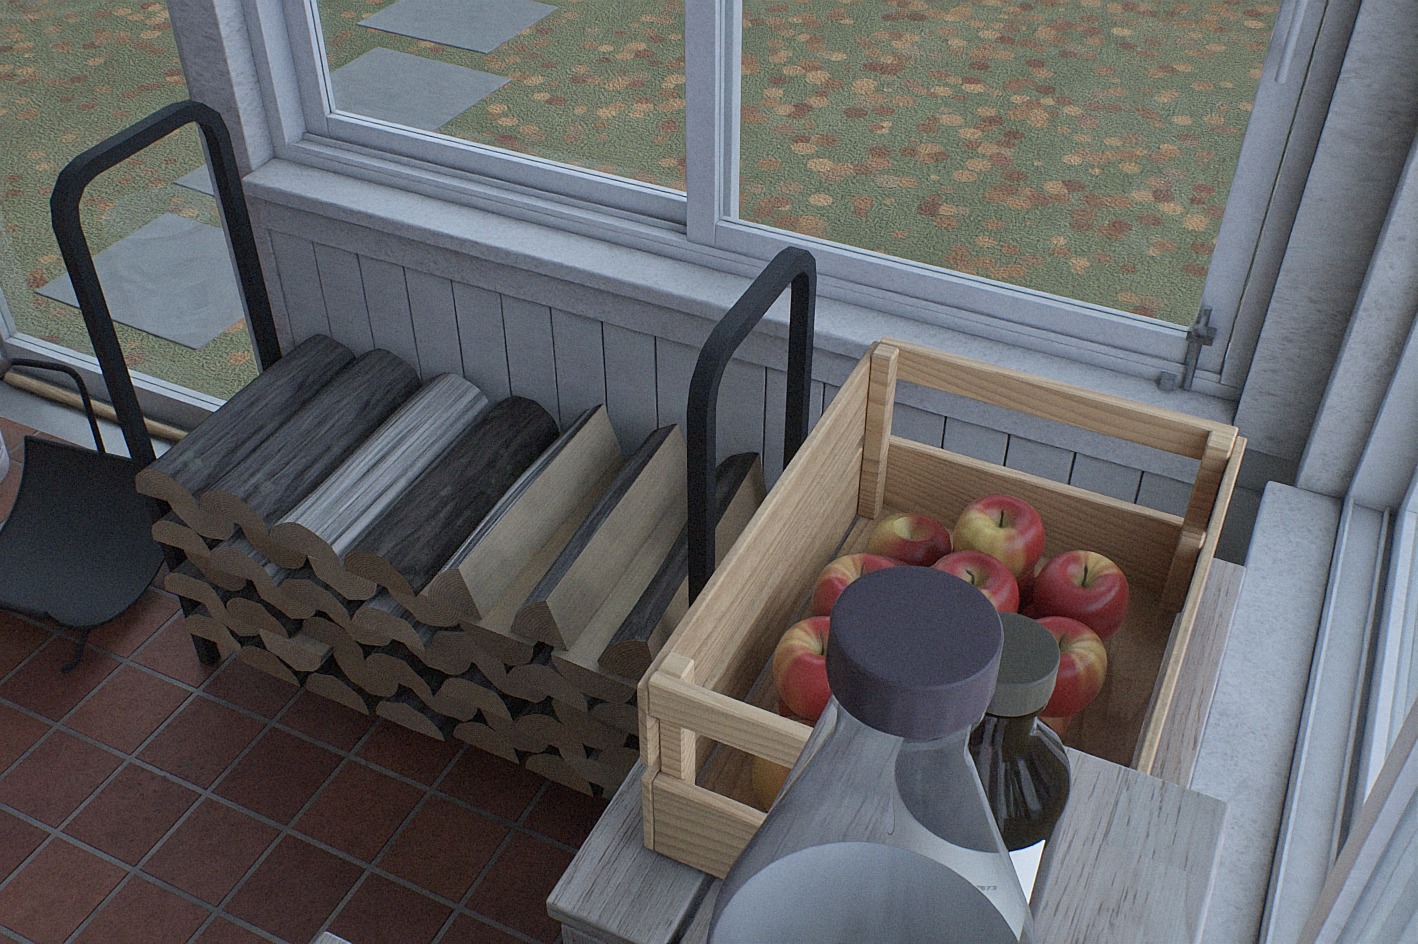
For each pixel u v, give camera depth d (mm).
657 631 1794
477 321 2194
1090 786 574
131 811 2179
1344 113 1440
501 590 1935
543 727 1975
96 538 2587
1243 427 1704
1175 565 1221
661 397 2114
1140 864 545
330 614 2080
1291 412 1664
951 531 1337
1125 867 544
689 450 1590
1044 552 1304
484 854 2120
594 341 2107
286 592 2067
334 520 1981
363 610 2003
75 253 1891
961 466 1288
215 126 2063
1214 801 568
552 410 2238
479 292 2154
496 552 1920
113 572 2543
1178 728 1161
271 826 2158
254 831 2151
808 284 1752
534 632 1863
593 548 1897
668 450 2062
